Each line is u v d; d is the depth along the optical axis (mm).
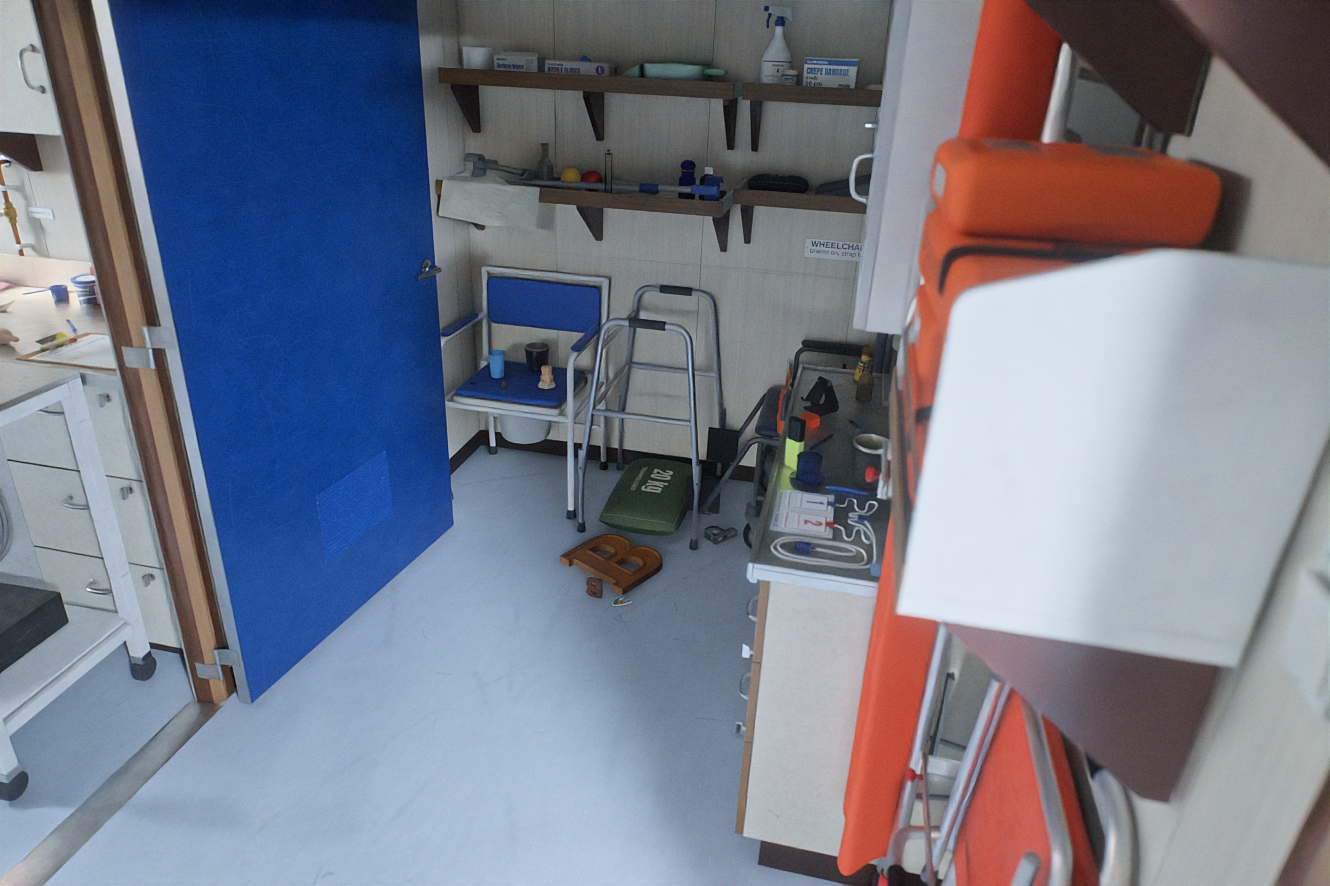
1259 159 867
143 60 1767
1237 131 928
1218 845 771
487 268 3558
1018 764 1221
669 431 3760
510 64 3140
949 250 903
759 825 1959
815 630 1717
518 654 2658
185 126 1887
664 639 2754
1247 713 751
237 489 2215
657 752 2316
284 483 2378
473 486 3628
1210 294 650
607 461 3881
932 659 1512
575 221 3478
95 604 2500
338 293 2458
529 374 3475
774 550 1748
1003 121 1158
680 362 3620
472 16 3249
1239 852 734
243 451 2213
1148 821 923
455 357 3619
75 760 2211
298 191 2242
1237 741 762
